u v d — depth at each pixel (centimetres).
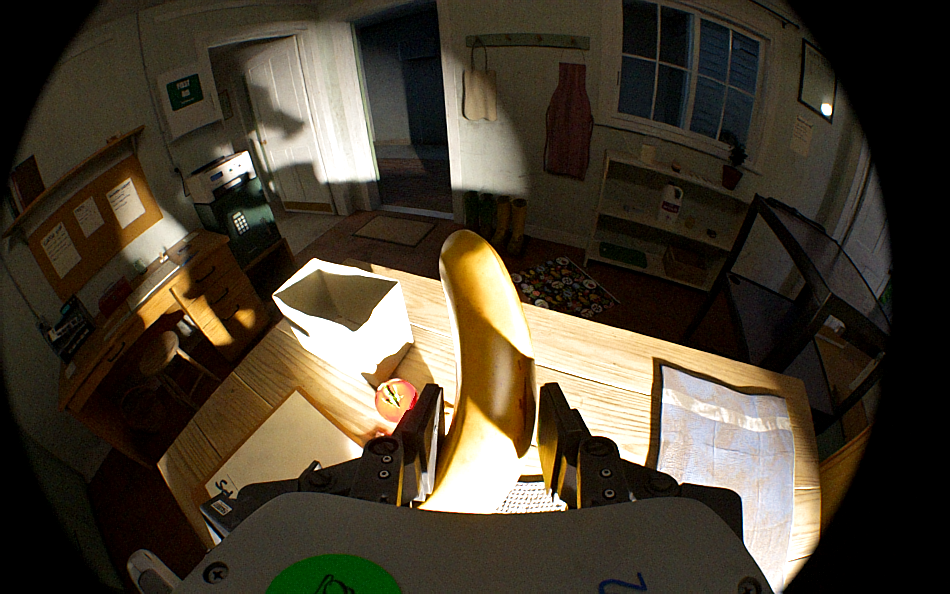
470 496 8.7
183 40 85.9
